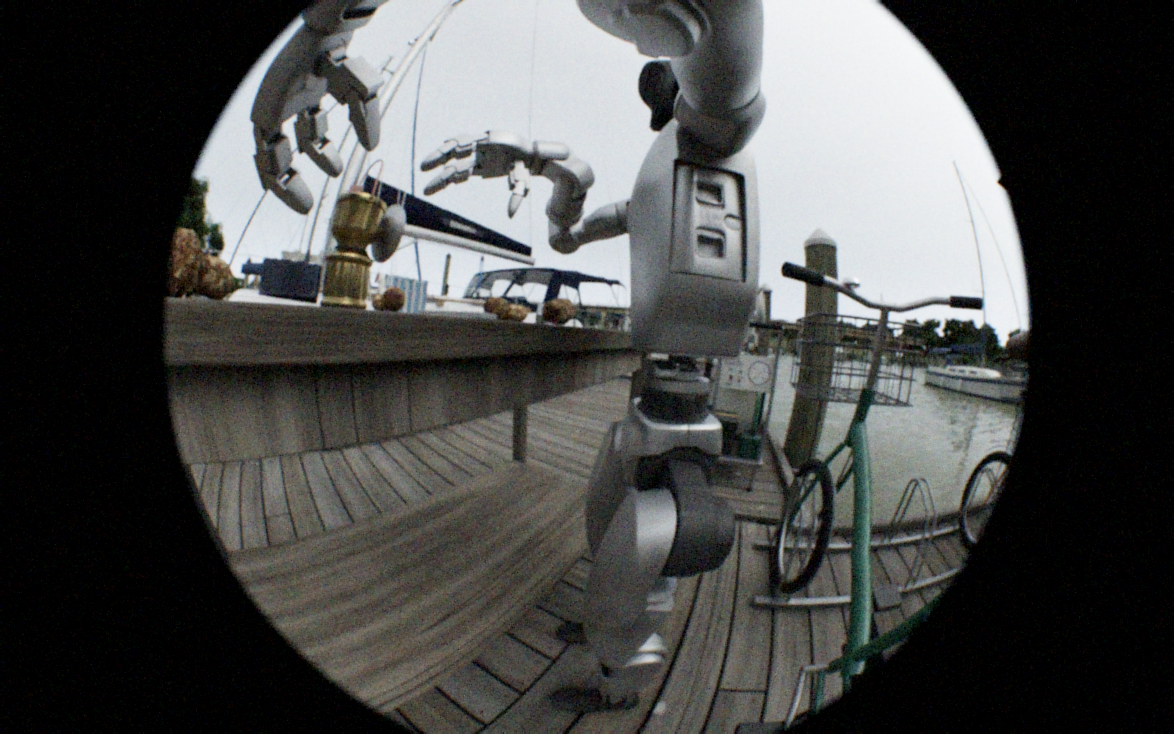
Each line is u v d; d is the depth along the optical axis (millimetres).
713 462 287
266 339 86
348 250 199
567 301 551
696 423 289
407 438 1548
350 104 90
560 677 316
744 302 252
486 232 4694
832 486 525
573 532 711
